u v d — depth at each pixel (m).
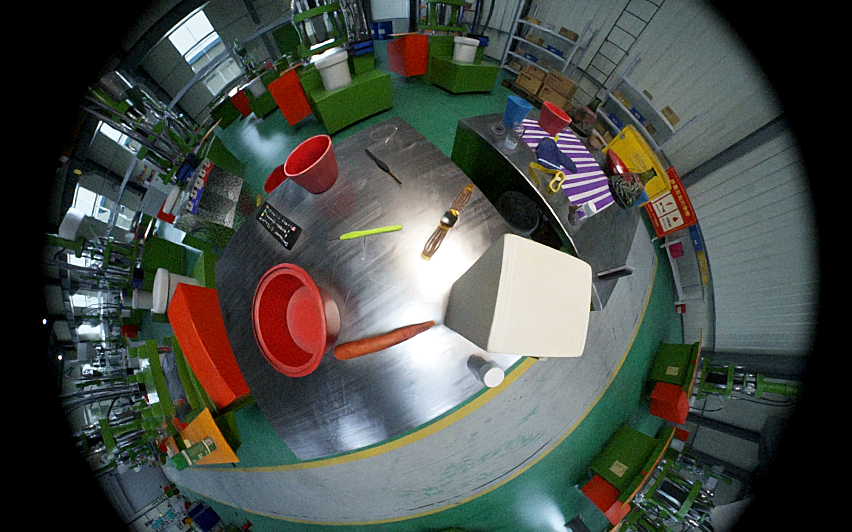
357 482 0.778
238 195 0.733
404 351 0.285
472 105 1.481
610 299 1.164
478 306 0.125
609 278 0.293
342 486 0.742
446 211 0.320
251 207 0.890
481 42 0.823
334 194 0.325
